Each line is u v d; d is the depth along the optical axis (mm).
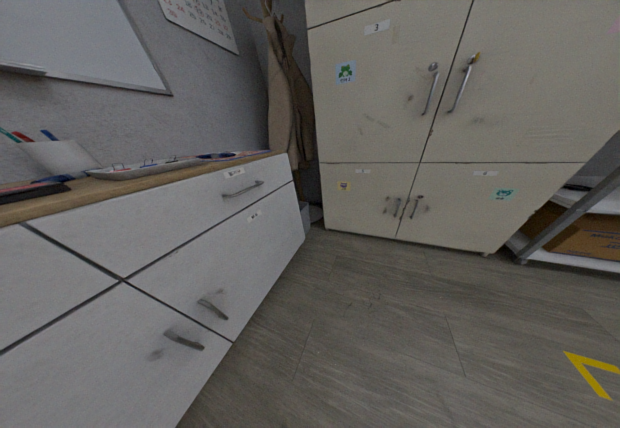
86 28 419
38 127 385
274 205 613
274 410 405
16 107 359
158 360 312
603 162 763
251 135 1022
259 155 524
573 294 612
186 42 635
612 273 679
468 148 549
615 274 674
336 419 386
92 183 285
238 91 887
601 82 384
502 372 438
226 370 482
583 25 349
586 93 400
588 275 678
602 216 664
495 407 386
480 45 411
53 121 401
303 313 618
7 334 171
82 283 213
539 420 365
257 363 492
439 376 439
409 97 520
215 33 723
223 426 388
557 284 652
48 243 186
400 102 535
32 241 177
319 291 699
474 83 454
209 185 359
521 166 530
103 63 452
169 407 345
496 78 435
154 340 301
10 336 173
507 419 369
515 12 366
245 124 965
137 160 552
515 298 614
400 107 544
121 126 507
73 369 216
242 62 885
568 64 384
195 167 373
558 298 602
